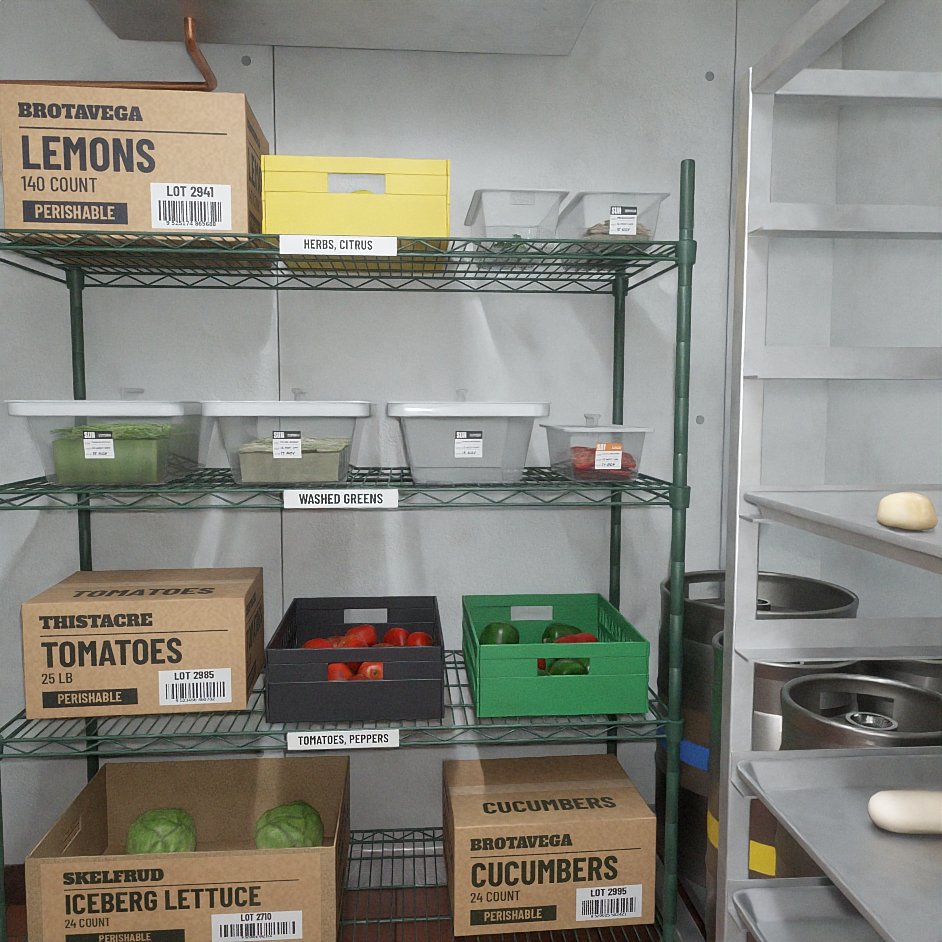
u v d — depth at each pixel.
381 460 1.941
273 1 1.528
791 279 1.978
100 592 1.606
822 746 1.061
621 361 1.928
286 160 1.436
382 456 1.940
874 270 1.806
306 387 1.913
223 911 1.539
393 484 1.580
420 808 2.019
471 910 1.594
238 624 1.569
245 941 1.548
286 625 1.744
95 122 1.449
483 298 1.927
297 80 1.855
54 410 1.422
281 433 1.483
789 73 0.756
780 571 2.038
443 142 1.890
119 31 1.656
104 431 1.459
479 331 1.933
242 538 1.931
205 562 1.930
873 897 0.658
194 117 1.463
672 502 1.505
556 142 1.909
